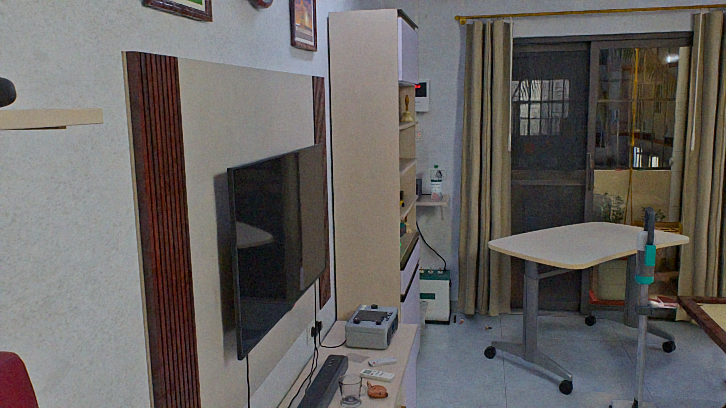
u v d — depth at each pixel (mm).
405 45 3147
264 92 2143
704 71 4197
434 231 4842
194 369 1632
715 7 4098
